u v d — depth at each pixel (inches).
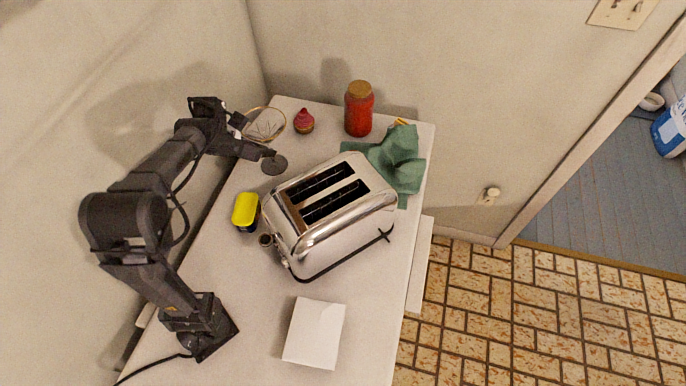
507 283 66.56
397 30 38.52
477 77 40.70
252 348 29.26
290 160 40.06
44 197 22.29
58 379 26.41
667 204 75.96
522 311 63.73
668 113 82.31
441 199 62.25
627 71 35.75
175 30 30.41
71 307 26.13
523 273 67.62
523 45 36.32
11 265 21.22
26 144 20.55
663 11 30.75
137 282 18.57
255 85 47.43
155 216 17.57
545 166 49.35
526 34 35.34
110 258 18.59
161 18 28.56
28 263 22.21
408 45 39.65
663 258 69.22
